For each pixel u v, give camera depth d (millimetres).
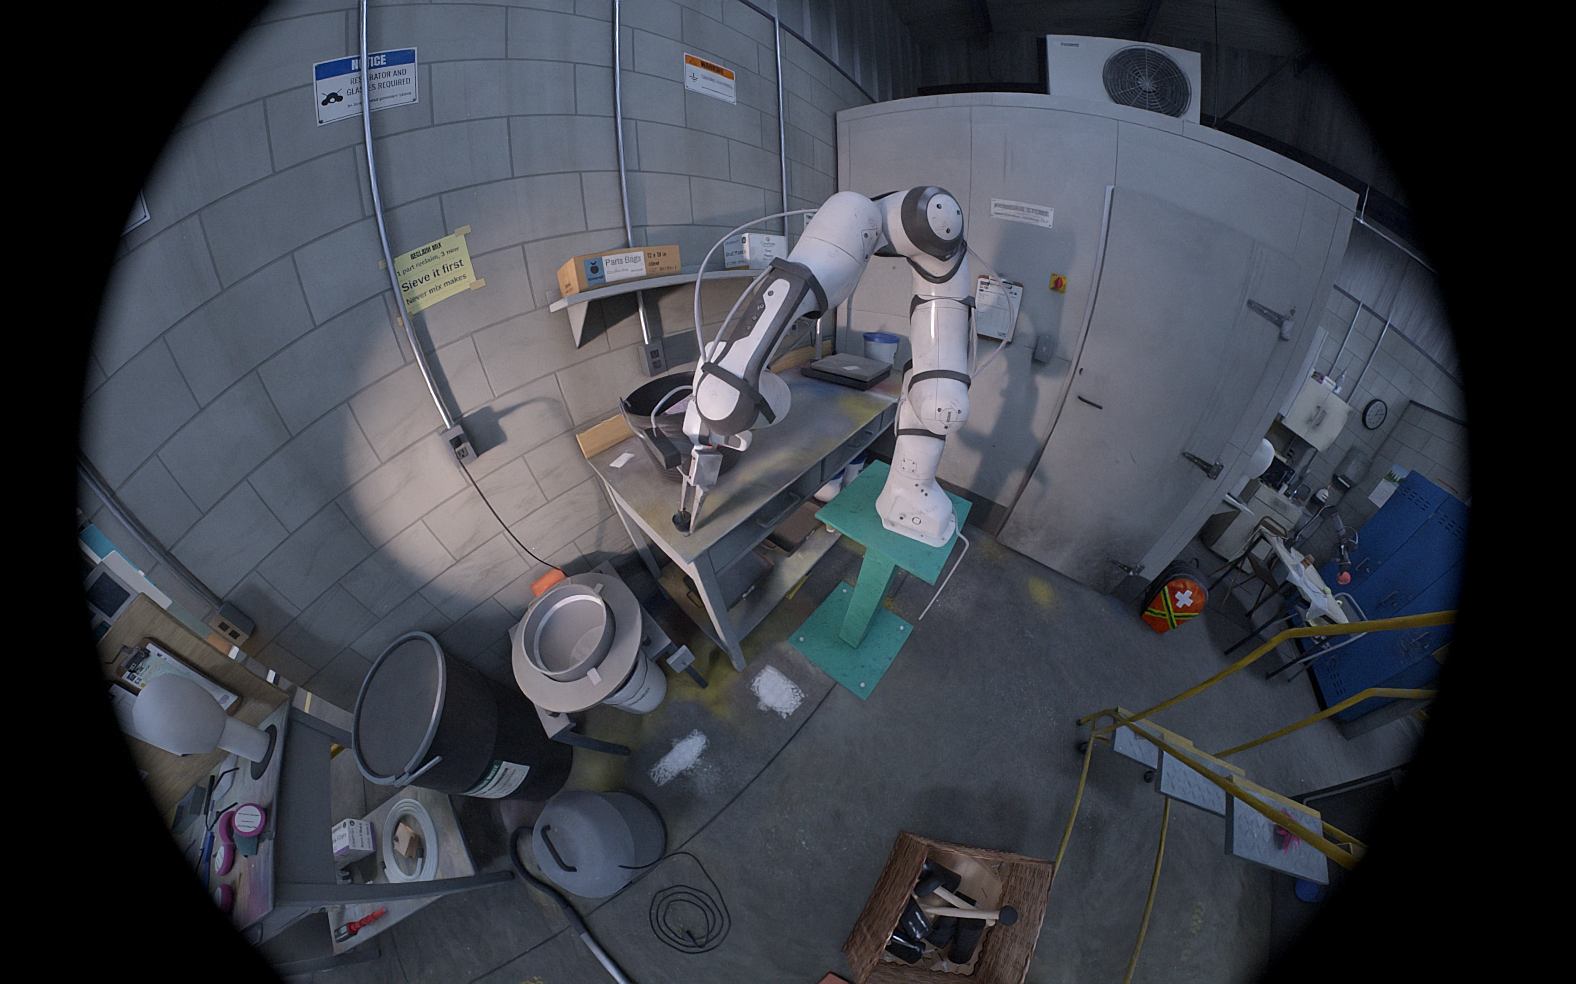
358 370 276
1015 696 907
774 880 487
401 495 459
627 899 367
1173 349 513
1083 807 404
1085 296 752
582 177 499
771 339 345
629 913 322
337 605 283
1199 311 350
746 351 353
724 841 606
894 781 752
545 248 548
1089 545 1162
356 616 339
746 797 748
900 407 621
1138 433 781
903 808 660
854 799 719
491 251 440
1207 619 686
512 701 677
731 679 1143
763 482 779
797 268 320
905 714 963
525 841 436
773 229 1100
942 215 264
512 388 659
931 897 350
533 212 465
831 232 314
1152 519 823
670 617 1387
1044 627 1131
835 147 1057
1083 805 411
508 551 800
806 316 411
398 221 207
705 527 658
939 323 425
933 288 397
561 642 715
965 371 455
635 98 420
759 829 648
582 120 380
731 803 728
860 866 506
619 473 842
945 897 310
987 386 1324
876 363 1367
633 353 928
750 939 295
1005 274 969
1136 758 349
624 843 404
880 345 1382
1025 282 923
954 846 459
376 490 390
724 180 814
